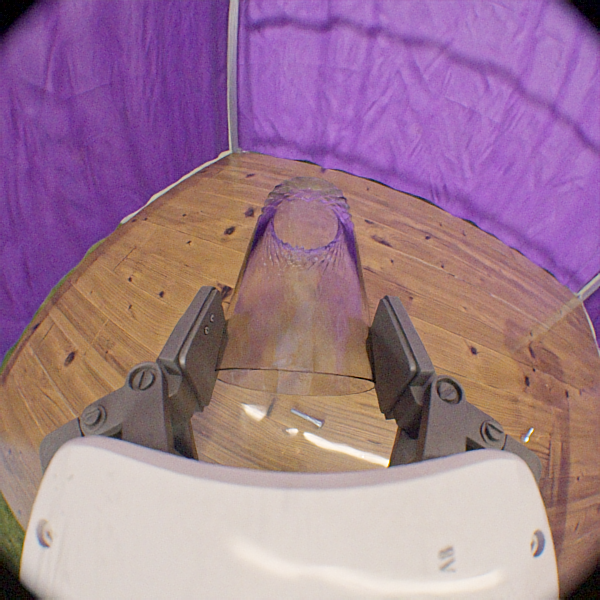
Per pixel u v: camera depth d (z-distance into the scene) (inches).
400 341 2.68
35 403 6.95
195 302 2.98
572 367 11.99
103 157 12.22
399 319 2.95
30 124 4.84
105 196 14.28
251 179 22.58
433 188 23.43
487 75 10.21
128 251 14.97
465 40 8.62
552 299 17.50
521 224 19.34
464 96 13.47
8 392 6.35
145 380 2.04
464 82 12.29
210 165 24.78
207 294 3.16
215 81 18.53
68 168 9.51
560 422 8.96
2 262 6.65
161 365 2.42
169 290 13.24
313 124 23.05
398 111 18.11
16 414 5.88
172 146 18.64
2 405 5.60
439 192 23.18
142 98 12.07
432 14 7.72
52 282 11.84
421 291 15.25
